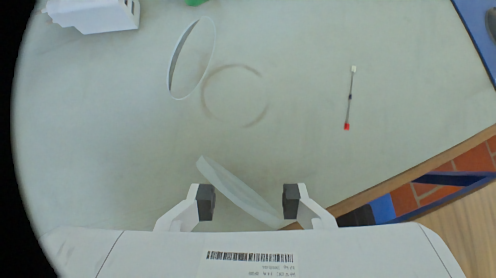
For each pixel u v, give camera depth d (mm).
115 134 188
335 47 235
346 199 211
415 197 1073
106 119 189
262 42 224
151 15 211
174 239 103
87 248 91
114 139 187
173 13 215
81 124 184
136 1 201
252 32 224
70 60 191
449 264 102
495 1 287
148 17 210
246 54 219
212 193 152
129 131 191
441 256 107
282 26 230
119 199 180
